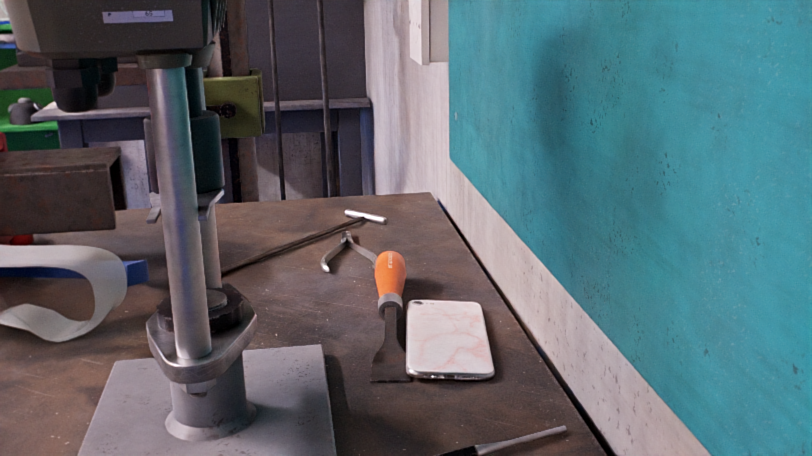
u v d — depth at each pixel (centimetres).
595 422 58.0
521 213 58.6
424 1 91.7
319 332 71.4
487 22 64.8
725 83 30.5
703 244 32.9
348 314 74.9
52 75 44.1
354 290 80.4
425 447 54.3
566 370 63.7
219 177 50.9
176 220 46.2
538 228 54.8
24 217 83.3
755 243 29.2
